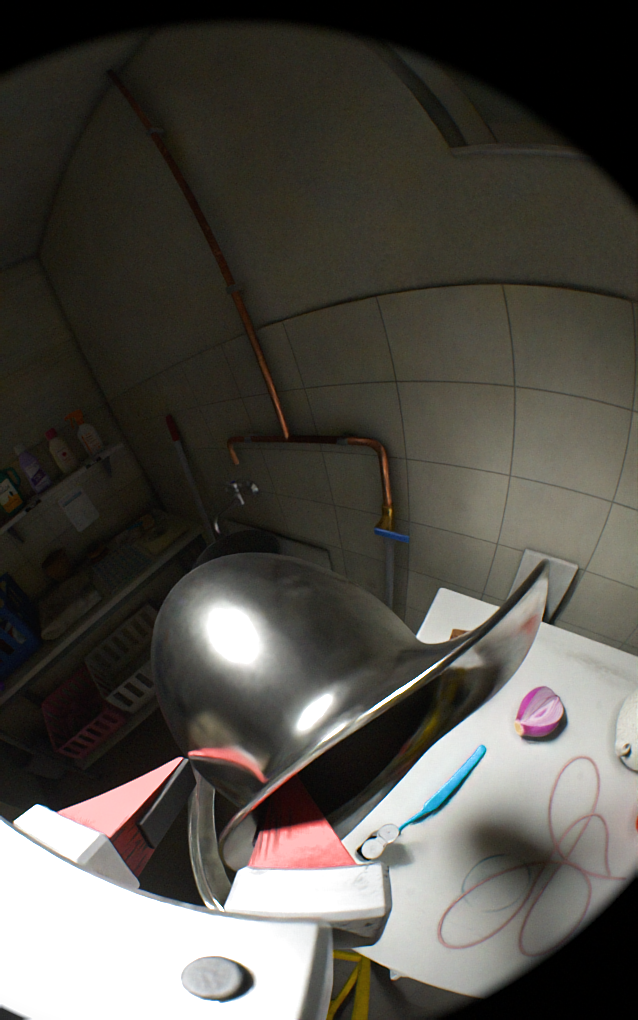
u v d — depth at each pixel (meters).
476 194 0.098
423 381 0.367
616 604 0.221
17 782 1.041
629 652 0.194
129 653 1.694
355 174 0.173
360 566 0.782
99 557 1.399
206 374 0.723
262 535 0.979
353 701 0.052
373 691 0.051
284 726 0.058
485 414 0.319
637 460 0.129
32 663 0.940
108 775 1.236
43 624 1.036
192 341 0.675
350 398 0.491
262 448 0.772
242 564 0.112
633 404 0.104
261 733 0.059
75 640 1.037
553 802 0.112
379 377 0.420
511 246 0.125
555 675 0.238
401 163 0.120
